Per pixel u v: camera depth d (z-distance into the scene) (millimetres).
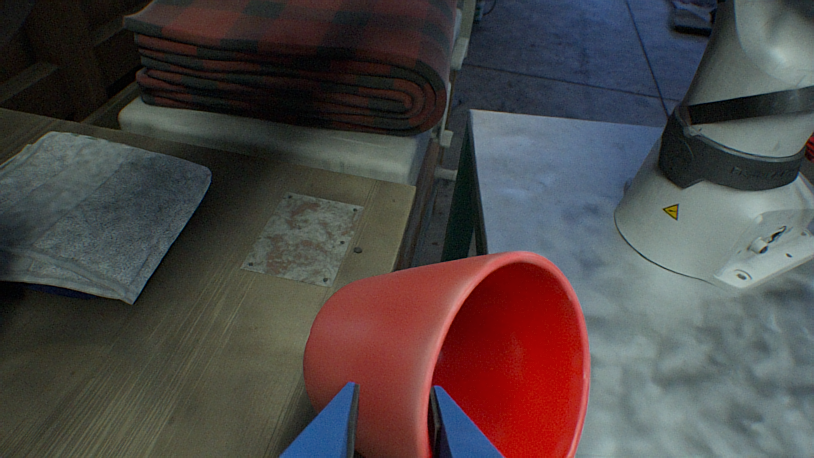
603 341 485
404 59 598
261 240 487
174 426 352
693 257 549
